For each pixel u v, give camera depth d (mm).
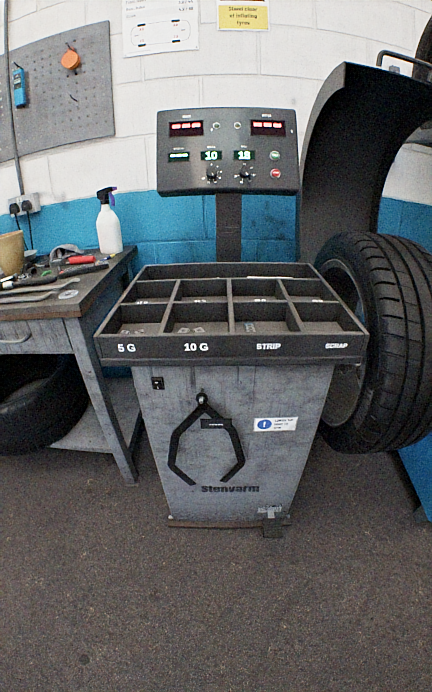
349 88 607
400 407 537
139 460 1332
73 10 628
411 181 1001
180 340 522
